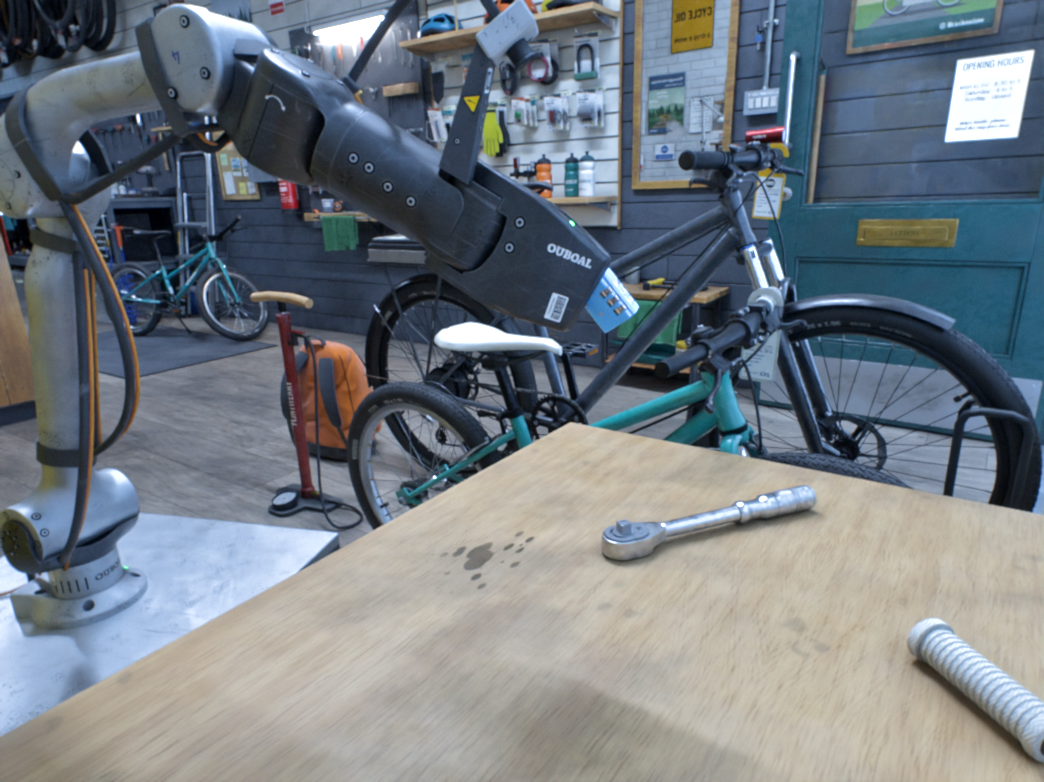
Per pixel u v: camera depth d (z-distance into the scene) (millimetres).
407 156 457
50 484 686
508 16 413
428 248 472
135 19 5045
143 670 533
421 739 455
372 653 541
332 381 2230
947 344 1259
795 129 2481
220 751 452
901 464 2211
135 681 521
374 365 2207
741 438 1050
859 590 604
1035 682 492
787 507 728
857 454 1400
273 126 453
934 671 504
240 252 5064
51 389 646
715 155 1197
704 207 2966
